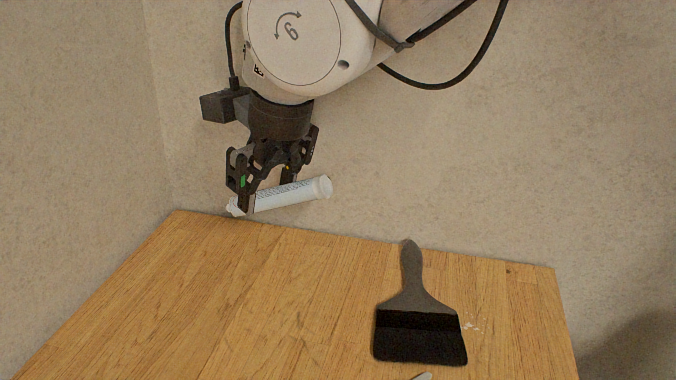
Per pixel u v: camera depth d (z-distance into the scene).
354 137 0.694
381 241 0.770
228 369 0.528
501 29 0.579
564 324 0.597
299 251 0.717
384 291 0.645
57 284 0.583
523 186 0.669
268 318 0.597
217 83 0.703
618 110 0.591
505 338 0.576
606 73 0.574
